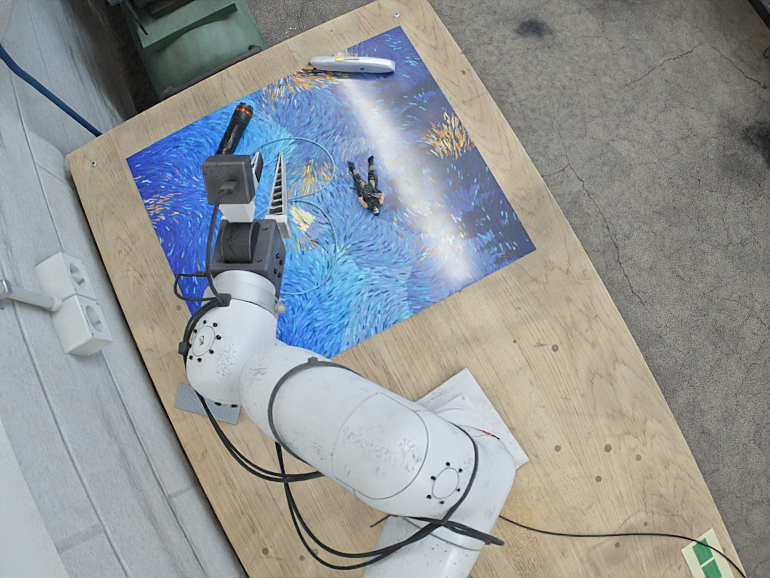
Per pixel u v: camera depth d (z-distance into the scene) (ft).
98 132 3.463
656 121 6.403
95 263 3.135
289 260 3.080
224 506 2.861
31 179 2.724
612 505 2.859
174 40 4.749
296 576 2.800
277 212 2.033
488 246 3.094
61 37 4.425
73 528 1.725
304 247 3.093
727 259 6.115
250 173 1.698
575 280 3.067
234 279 1.778
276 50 3.306
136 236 3.109
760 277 6.079
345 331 3.016
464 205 3.133
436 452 1.180
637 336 5.966
